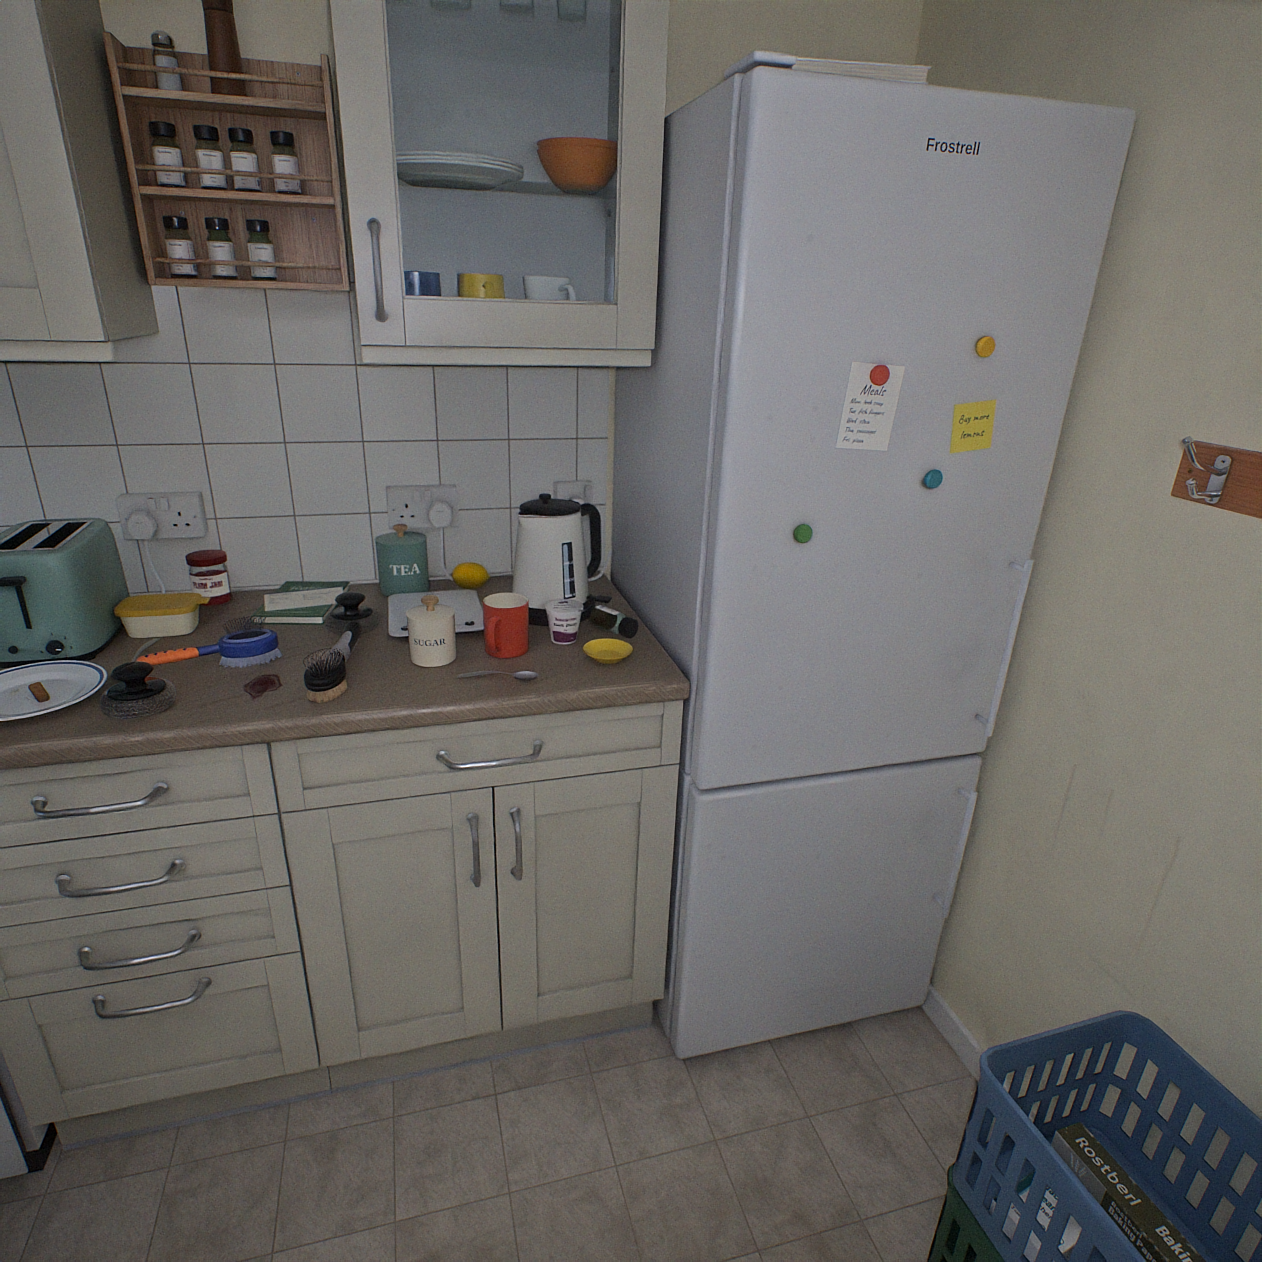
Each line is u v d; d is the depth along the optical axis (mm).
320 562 1705
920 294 1155
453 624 1363
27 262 1131
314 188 1444
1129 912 1295
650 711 1386
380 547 1629
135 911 1272
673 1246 1368
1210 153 1078
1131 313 1210
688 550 1349
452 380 1635
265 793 1254
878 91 1034
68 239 1127
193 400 1526
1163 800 1221
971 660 1447
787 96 1007
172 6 1309
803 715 1393
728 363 1132
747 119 1018
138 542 1595
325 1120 1557
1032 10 1346
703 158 1162
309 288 1431
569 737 1371
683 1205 1430
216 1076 1438
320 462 1628
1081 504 1326
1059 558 1379
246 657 1338
